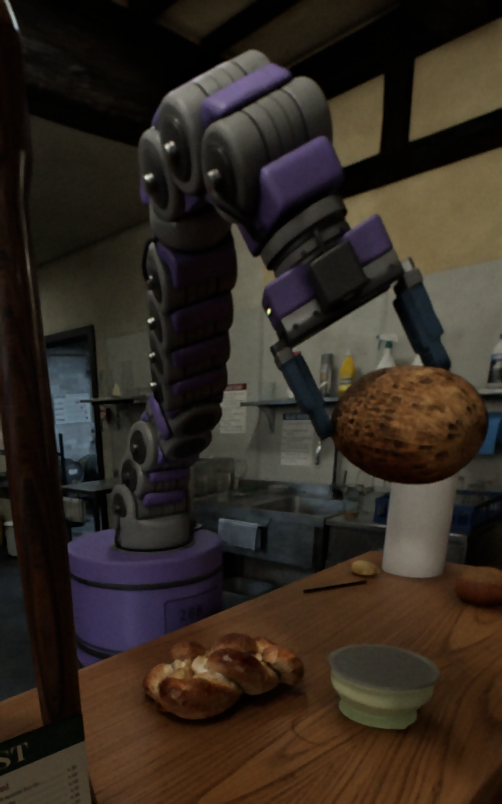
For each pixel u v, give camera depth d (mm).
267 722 681
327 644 885
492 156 2224
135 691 774
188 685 672
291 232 424
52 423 368
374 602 1051
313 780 574
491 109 2187
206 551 1087
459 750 608
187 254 593
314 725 670
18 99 300
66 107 2187
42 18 2000
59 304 4502
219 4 2261
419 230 2481
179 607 1082
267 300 454
